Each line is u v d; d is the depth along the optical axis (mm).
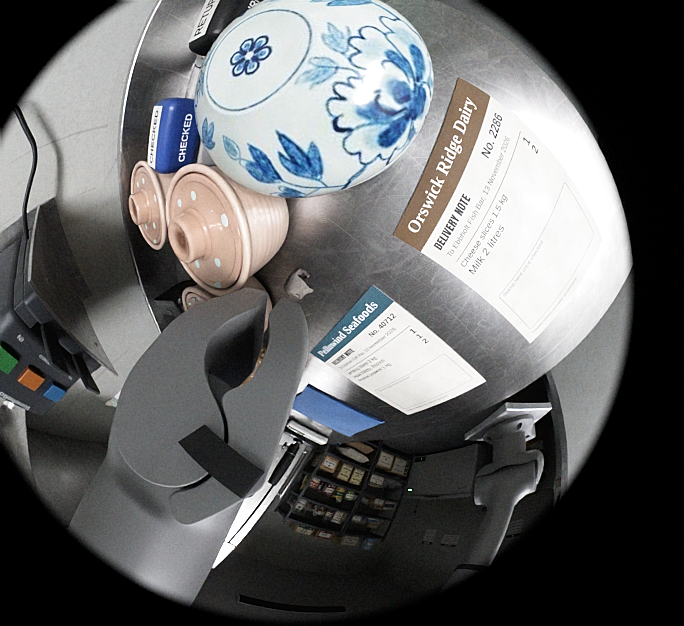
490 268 102
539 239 63
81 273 170
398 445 2131
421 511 1212
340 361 245
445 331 150
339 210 150
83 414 210
